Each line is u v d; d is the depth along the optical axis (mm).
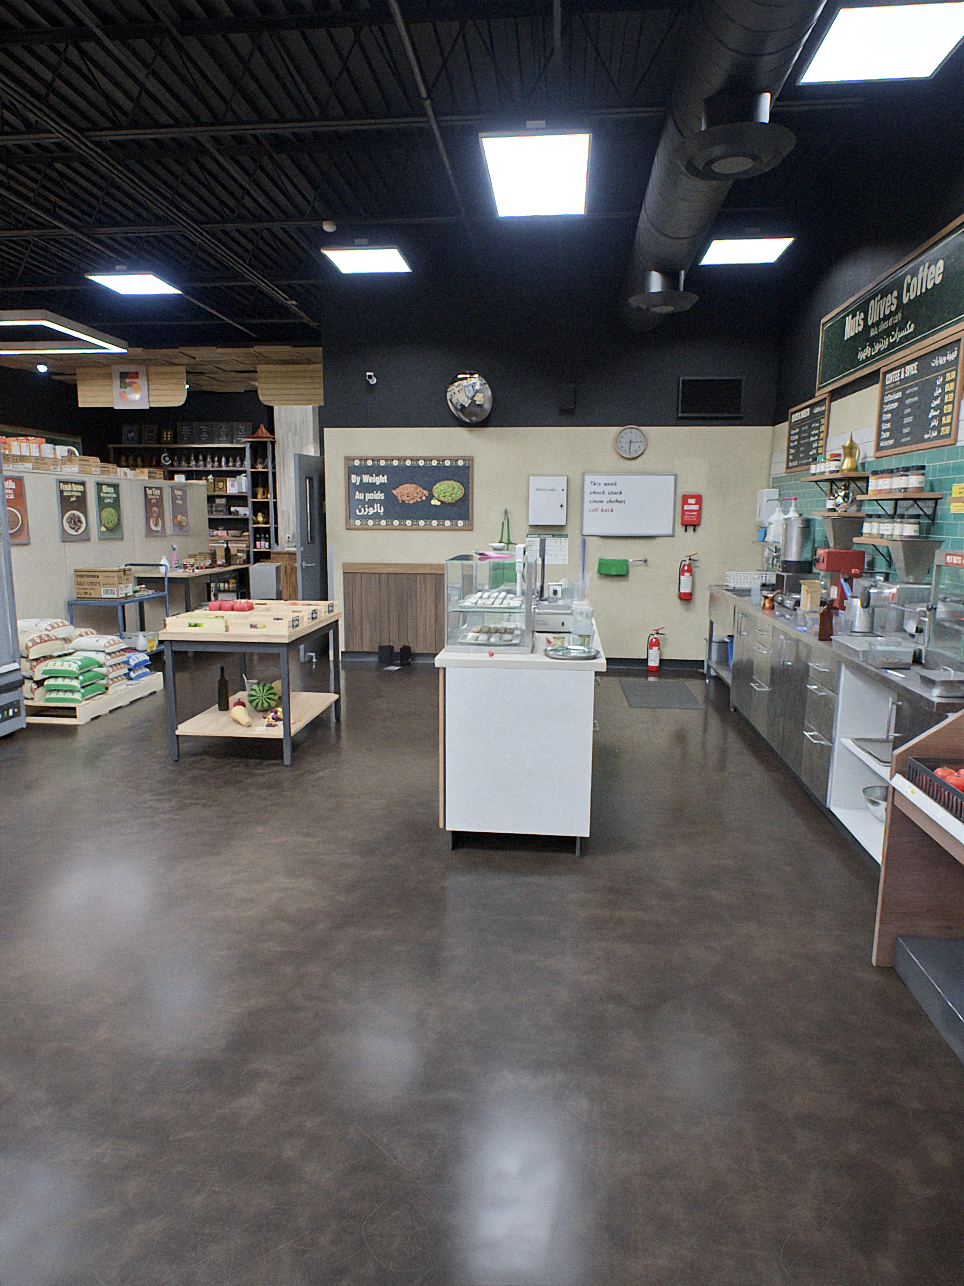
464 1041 2404
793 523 5881
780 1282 1657
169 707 4992
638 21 4547
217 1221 1790
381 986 2679
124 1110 2119
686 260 5335
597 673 7919
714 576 7977
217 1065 2293
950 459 4131
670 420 7774
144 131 4642
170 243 8271
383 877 3477
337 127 4578
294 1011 2543
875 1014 2547
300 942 2949
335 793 4507
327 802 4367
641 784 4690
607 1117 2106
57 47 4841
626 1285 1648
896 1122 2095
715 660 7536
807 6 2651
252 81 5137
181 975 2735
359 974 2748
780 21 2697
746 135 3124
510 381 7870
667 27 4588
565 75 5042
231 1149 1992
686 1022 2501
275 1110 2122
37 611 7011
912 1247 1738
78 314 10968
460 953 2883
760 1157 1978
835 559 5068
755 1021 2508
